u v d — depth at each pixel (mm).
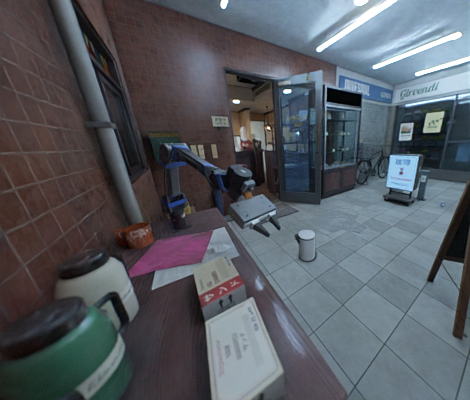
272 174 3709
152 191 1847
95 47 1317
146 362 310
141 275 522
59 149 512
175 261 575
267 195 3800
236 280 420
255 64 2518
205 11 1921
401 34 2510
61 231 444
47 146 466
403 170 2845
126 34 1718
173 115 2079
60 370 204
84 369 222
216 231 767
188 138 2222
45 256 381
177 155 622
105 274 337
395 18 2167
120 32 1692
